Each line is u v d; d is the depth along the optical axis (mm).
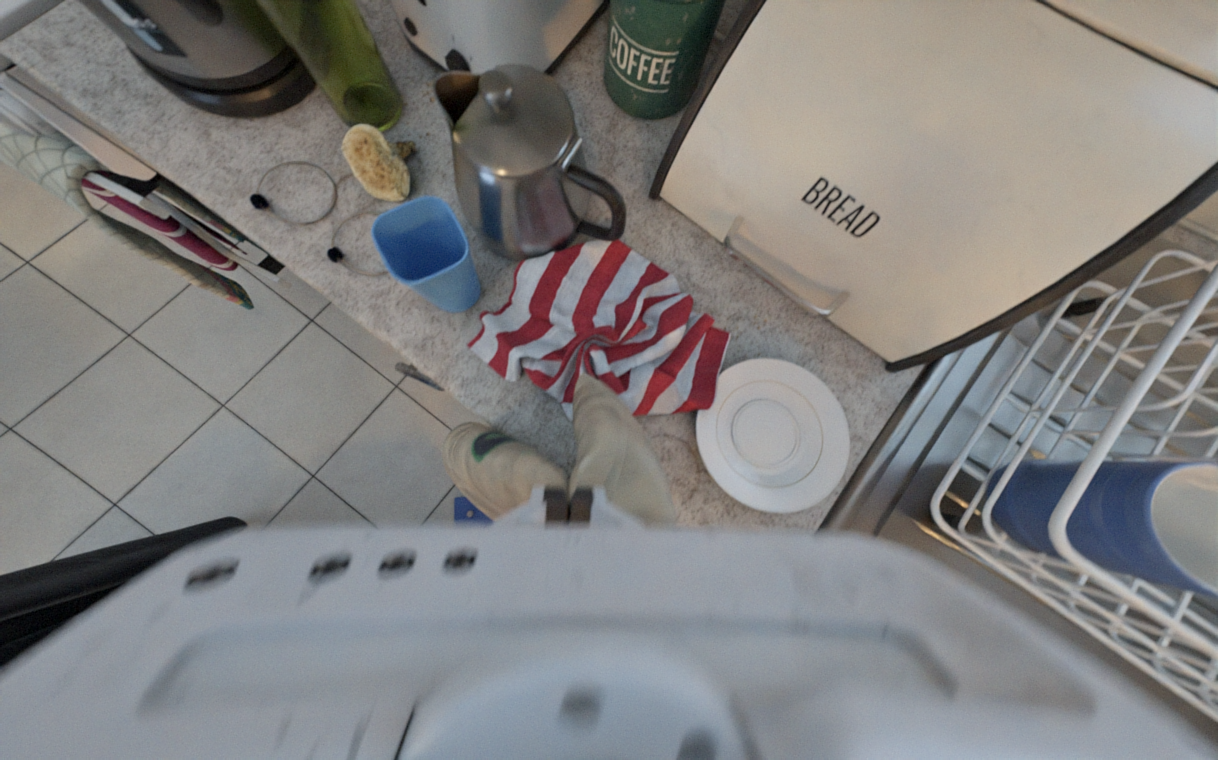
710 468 370
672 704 61
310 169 425
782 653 85
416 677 75
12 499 1221
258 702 69
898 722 59
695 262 426
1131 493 290
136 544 945
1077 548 319
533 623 87
